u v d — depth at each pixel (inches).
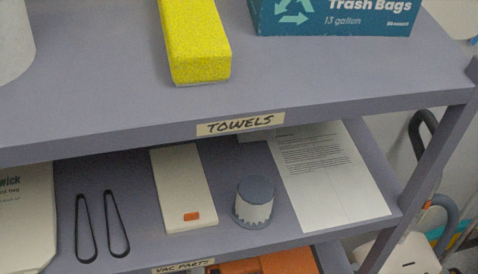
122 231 29.50
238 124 20.73
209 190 31.75
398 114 48.85
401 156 55.26
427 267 54.59
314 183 33.38
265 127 21.38
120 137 19.36
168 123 19.53
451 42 25.69
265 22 23.31
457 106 25.06
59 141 18.54
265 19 23.17
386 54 24.12
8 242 27.05
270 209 30.12
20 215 28.30
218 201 31.69
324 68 22.77
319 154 35.19
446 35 26.11
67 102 19.73
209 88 21.05
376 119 48.47
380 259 37.29
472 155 60.11
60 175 31.79
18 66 20.29
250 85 21.43
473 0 38.72
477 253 87.10
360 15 23.78
